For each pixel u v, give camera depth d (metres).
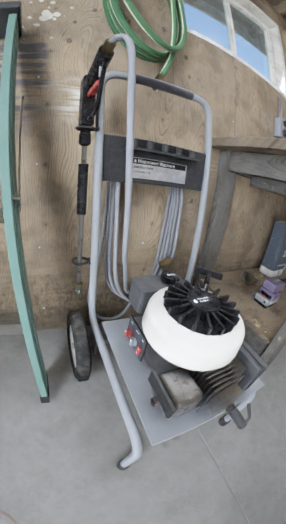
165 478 0.331
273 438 0.341
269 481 0.210
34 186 0.615
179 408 0.289
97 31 0.398
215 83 0.535
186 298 0.418
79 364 0.549
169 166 0.539
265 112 0.615
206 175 0.565
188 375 0.347
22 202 0.629
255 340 0.573
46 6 0.316
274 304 0.674
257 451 0.324
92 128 0.437
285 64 0.465
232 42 0.472
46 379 0.612
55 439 0.456
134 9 0.250
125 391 0.625
